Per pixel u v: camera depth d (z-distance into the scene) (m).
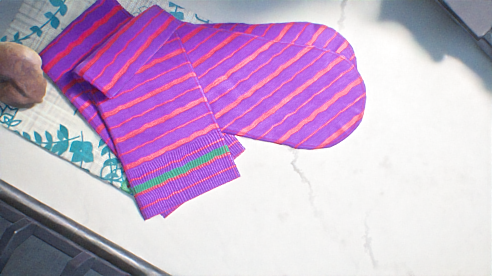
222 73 0.511
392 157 0.490
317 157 0.496
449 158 0.486
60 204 0.510
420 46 0.505
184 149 0.502
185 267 0.490
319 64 0.506
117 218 0.503
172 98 0.506
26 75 0.497
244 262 0.486
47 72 0.522
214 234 0.492
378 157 0.491
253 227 0.490
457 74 0.498
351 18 0.515
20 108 0.527
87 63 0.506
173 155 0.502
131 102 0.509
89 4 0.539
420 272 0.472
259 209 0.493
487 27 0.464
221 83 0.510
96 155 0.513
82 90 0.520
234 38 0.515
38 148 0.521
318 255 0.481
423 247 0.475
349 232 0.482
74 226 0.498
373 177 0.489
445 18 0.507
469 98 0.493
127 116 0.507
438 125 0.491
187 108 0.503
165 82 0.509
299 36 0.514
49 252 0.495
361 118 0.497
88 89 0.517
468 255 0.470
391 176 0.487
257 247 0.487
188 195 0.496
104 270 0.463
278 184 0.495
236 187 0.498
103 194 0.508
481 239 0.472
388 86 0.501
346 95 0.499
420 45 0.505
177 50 0.515
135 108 0.508
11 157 0.522
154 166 0.501
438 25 0.507
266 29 0.518
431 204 0.480
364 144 0.494
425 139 0.490
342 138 0.495
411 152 0.489
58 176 0.514
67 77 0.523
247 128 0.502
